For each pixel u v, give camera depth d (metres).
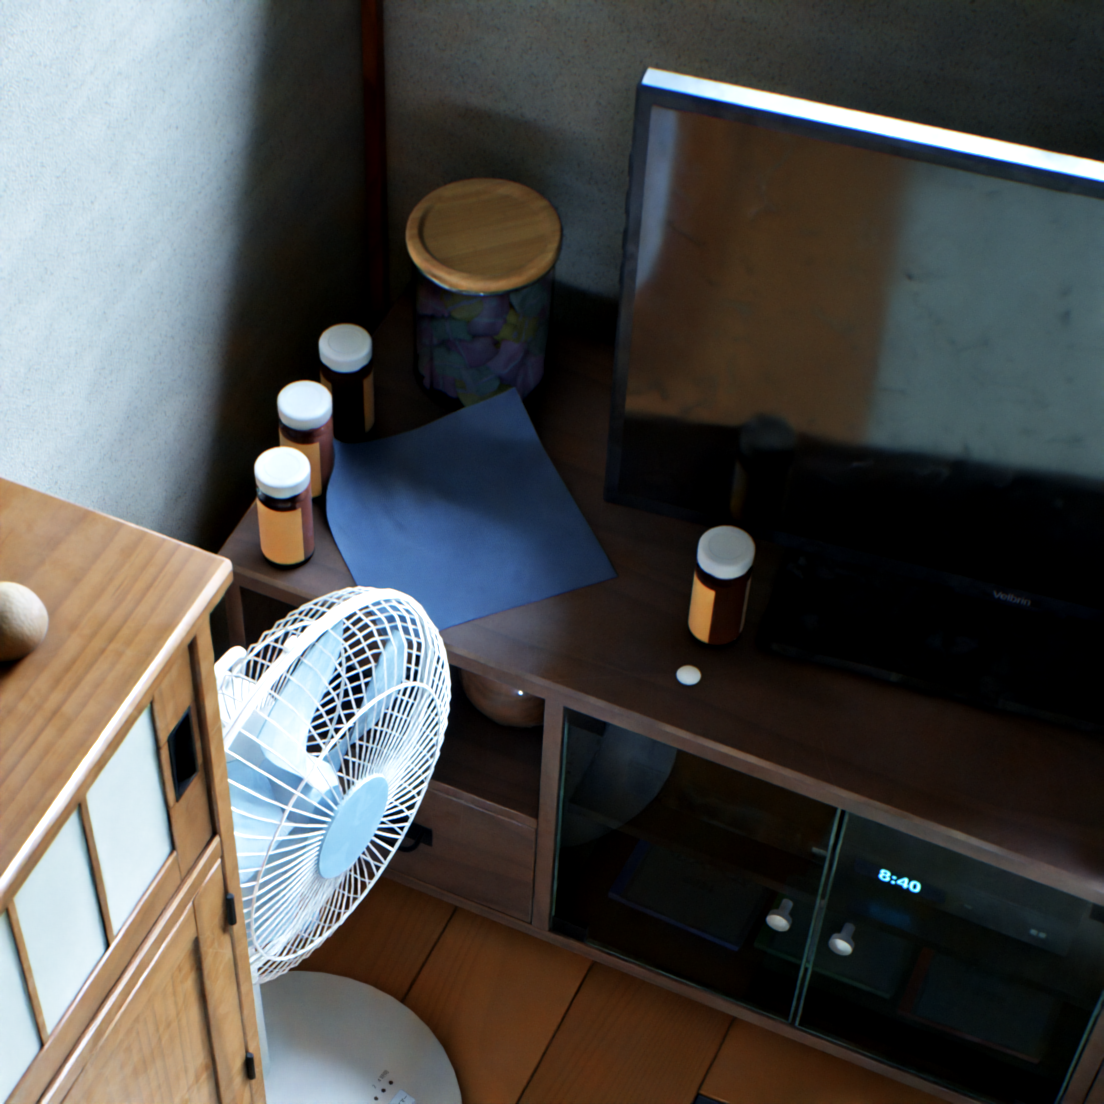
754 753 2.051
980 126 2.030
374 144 2.328
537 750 2.319
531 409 2.268
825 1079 2.404
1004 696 2.062
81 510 1.324
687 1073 2.410
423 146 2.322
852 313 1.879
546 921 2.405
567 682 2.095
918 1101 2.389
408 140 2.325
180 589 1.293
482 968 2.479
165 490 2.213
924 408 1.932
